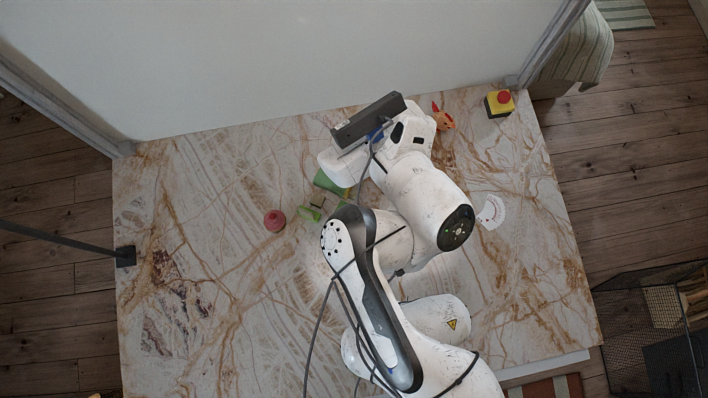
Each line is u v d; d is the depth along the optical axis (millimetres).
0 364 1717
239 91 1084
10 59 771
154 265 1147
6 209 1923
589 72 1639
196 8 771
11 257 1856
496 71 1225
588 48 1575
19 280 1826
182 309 1114
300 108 1233
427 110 1270
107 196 1936
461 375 471
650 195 1917
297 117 1267
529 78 1229
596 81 1681
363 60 1050
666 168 1955
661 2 2240
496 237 1161
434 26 964
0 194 1945
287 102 1185
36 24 705
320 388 1058
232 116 1205
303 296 1122
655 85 2085
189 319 1106
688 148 1984
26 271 1838
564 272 1133
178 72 953
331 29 910
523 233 1164
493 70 1216
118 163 1231
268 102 1166
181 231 1173
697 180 1936
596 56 1606
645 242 1855
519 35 1056
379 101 634
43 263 1849
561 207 1183
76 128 1018
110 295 1810
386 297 503
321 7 837
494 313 1105
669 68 2113
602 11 2206
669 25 2194
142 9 741
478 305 1111
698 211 1893
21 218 1910
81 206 1924
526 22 1004
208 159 1232
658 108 2045
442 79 1217
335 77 1104
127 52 847
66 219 1907
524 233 1164
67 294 1810
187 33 833
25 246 1871
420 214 542
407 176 577
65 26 731
